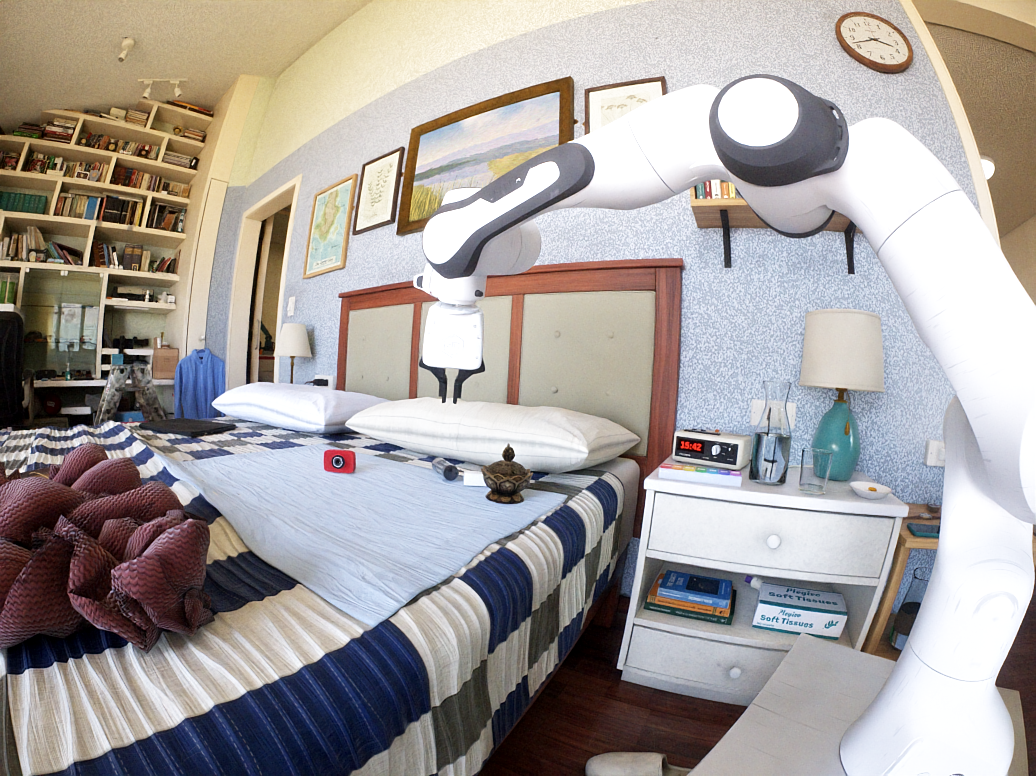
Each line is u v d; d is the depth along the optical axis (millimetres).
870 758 172
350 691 231
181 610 215
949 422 231
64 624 143
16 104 878
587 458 765
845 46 707
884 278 814
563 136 1298
